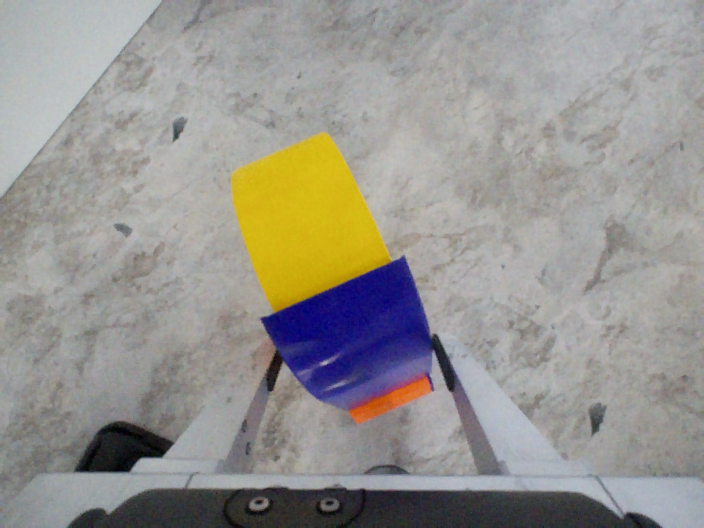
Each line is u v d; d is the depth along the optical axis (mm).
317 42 277
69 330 257
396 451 237
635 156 255
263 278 125
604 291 244
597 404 235
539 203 254
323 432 240
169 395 248
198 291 256
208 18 284
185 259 260
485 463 98
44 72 247
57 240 266
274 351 145
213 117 273
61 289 261
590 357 239
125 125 275
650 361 237
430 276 250
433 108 266
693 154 253
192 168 268
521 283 247
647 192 251
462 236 253
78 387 251
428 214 256
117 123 276
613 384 236
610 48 266
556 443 233
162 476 66
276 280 125
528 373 239
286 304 126
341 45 276
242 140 270
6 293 262
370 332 130
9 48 223
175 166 269
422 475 66
